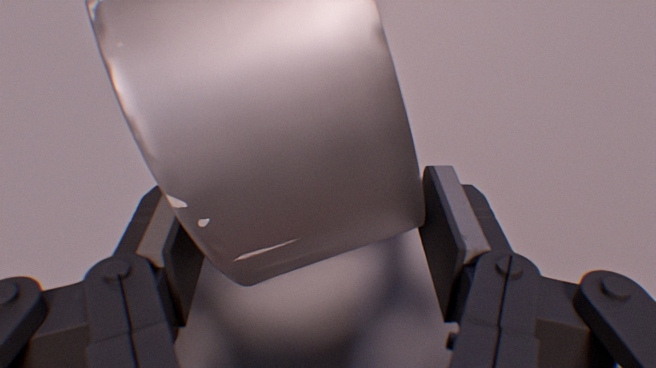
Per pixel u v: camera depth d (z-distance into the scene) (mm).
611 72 203
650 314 86
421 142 206
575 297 94
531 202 210
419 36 199
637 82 204
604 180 209
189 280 116
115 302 87
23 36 196
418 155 206
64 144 203
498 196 210
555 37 200
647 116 206
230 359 218
